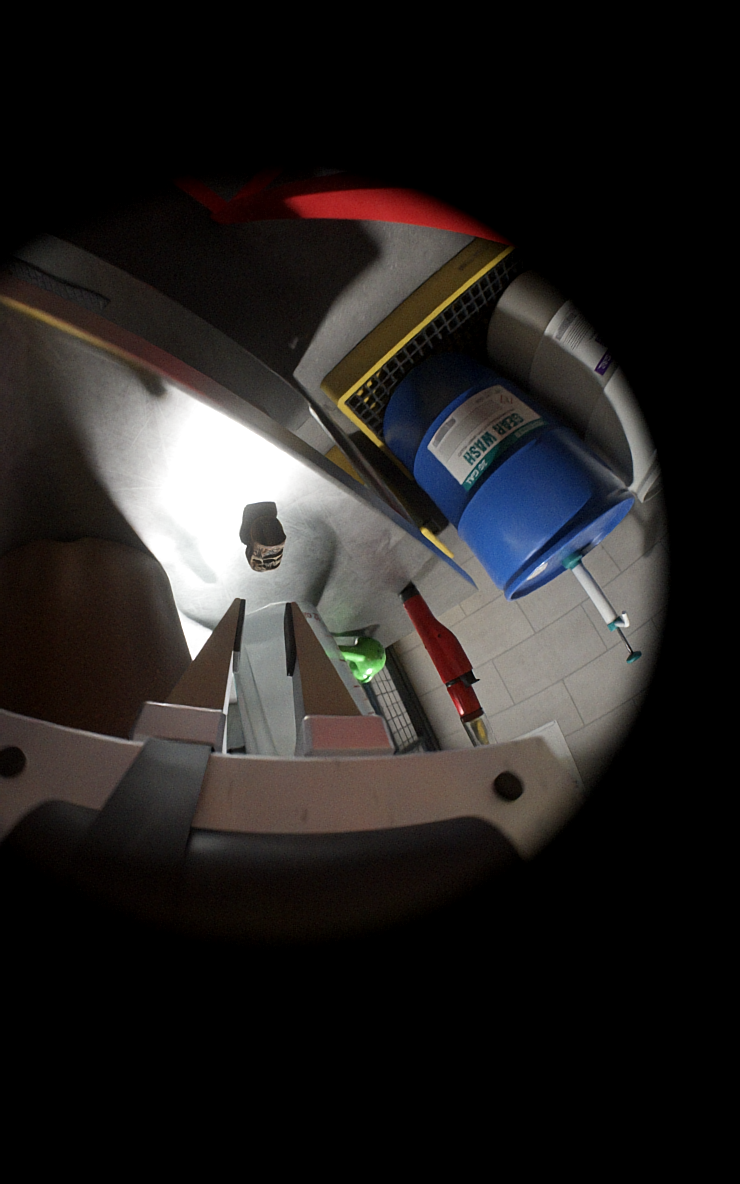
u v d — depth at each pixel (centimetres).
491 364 93.1
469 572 121.8
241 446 14.4
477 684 109.5
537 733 87.8
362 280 77.2
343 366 98.7
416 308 80.7
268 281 72.9
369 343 92.3
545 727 86.3
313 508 19.6
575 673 83.9
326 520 21.1
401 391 94.4
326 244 66.3
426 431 87.1
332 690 8.1
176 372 11.4
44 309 7.4
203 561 20.7
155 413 11.7
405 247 69.0
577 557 75.9
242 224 58.0
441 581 39.7
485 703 105.2
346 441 74.6
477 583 118.6
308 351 94.7
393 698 133.1
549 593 97.1
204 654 9.1
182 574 21.2
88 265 42.2
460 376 80.1
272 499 17.9
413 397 90.5
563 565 80.8
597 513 50.8
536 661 95.5
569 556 77.7
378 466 151.2
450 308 76.4
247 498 17.3
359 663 44.5
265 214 32.4
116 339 9.6
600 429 60.1
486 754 5.0
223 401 13.0
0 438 9.9
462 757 5.0
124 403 10.9
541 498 60.1
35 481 12.1
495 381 74.9
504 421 68.7
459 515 84.6
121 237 52.6
